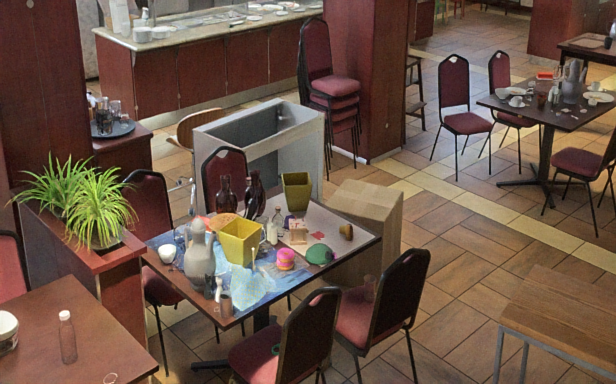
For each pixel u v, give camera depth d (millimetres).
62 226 3817
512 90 6459
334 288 3210
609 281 5146
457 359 4322
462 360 4315
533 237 5709
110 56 7629
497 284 5079
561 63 7864
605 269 5291
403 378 4158
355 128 6781
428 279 5123
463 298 4912
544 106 6079
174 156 7138
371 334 3545
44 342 3118
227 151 4899
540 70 10087
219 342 4426
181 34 7634
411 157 7181
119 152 4828
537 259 5401
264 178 5915
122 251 3583
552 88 6367
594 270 5276
